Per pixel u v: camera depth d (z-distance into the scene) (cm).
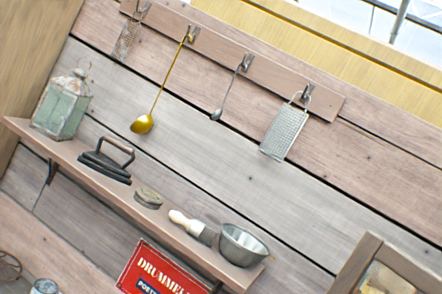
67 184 138.4
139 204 109.5
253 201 116.8
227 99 119.6
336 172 109.1
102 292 133.4
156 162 127.4
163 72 126.7
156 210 111.9
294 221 112.8
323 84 110.5
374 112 106.1
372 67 118.5
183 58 124.4
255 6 131.2
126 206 105.4
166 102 126.4
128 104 130.9
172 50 125.7
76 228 137.0
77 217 136.9
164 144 126.5
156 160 129.3
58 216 139.5
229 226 112.1
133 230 129.7
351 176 107.8
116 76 132.6
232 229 112.9
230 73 119.3
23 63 127.9
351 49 120.9
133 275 129.1
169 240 101.2
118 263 131.4
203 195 121.9
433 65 113.6
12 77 127.1
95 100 135.2
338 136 109.0
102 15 134.3
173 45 125.6
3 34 116.5
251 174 117.1
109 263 132.5
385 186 105.0
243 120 117.9
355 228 107.5
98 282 133.9
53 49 135.3
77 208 137.0
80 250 136.4
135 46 130.1
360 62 119.6
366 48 119.1
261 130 116.0
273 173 115.0
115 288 131.7
